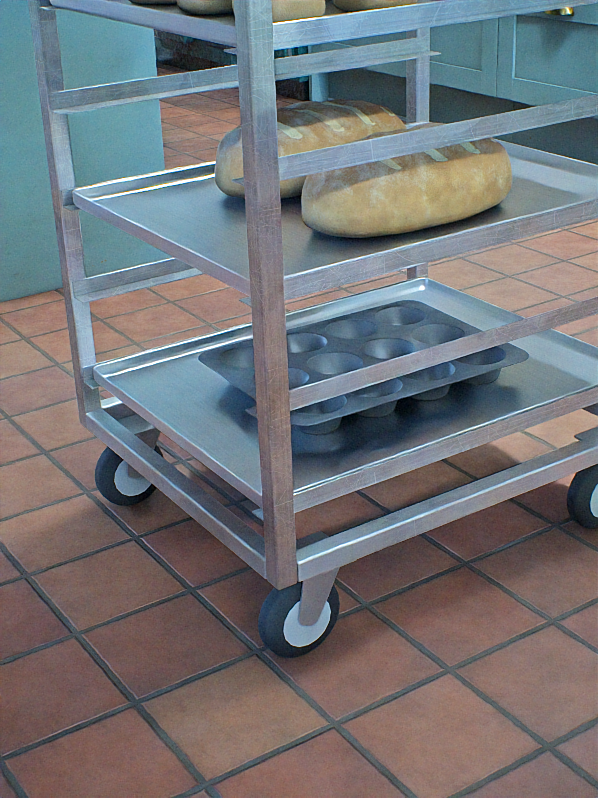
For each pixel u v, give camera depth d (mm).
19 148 2380
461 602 1457
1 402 2027
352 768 1208
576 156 3246
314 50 4019
